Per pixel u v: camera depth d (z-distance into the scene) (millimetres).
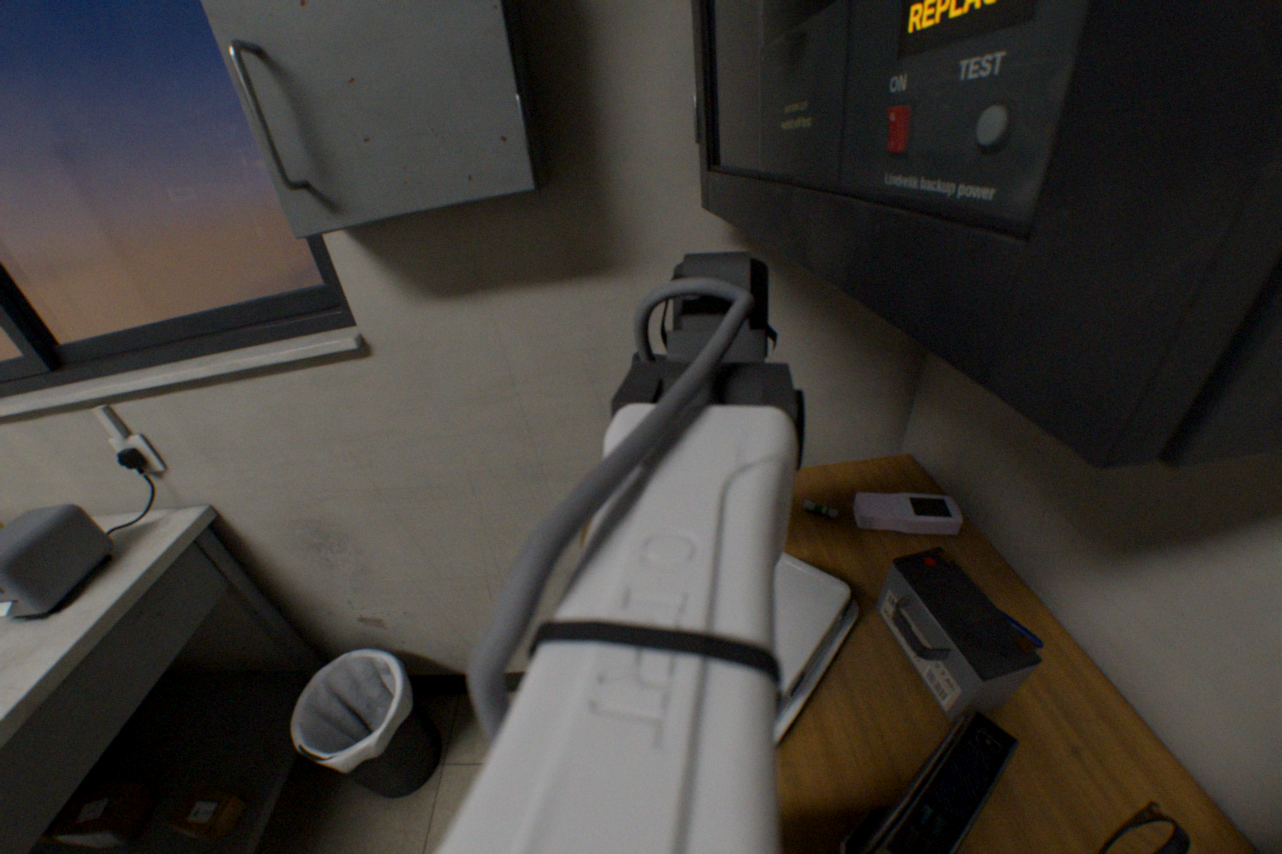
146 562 713
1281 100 54
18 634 594
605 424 762
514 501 850
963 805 253
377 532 893
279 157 405
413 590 995
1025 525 520
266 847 944
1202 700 321
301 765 1109
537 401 735
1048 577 488
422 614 1045
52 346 738
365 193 460
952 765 272
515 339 677
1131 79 75
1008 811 338
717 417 149
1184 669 337
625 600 89
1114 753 353
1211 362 79
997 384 125
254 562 947
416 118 423
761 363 185
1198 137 66
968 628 396
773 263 620
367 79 401
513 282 630
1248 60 57
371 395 722
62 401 686
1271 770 271
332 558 937
